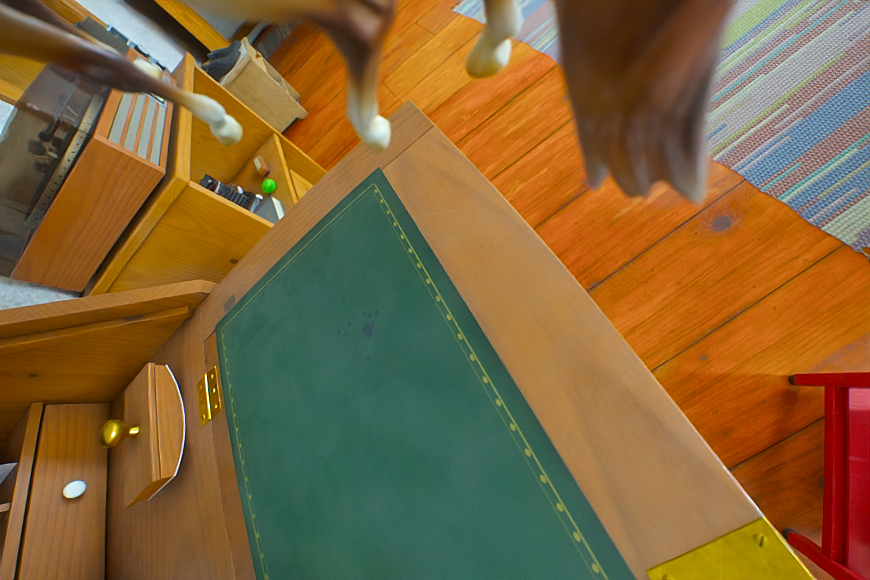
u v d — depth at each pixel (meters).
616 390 0.128
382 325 0.191
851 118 0.654
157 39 1.435
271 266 0.264
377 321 0.194
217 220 0.519
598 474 0.122
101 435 0.225
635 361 0.128
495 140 1.134
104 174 0.373
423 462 0.156
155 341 0.320
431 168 0.210
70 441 0.304
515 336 0.155
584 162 0.058
